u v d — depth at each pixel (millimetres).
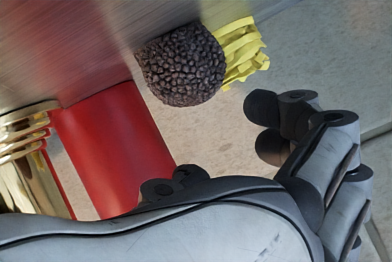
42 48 281
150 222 160
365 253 661
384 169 638
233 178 176
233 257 162
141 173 546
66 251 146
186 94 410
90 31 294
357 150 220
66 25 261
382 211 647
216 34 519
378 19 613
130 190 544
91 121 542
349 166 224
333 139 214
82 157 552
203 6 377
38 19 232
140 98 571
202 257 159
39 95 408
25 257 142
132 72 528
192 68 398
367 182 233
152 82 408
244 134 680
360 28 620
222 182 174
